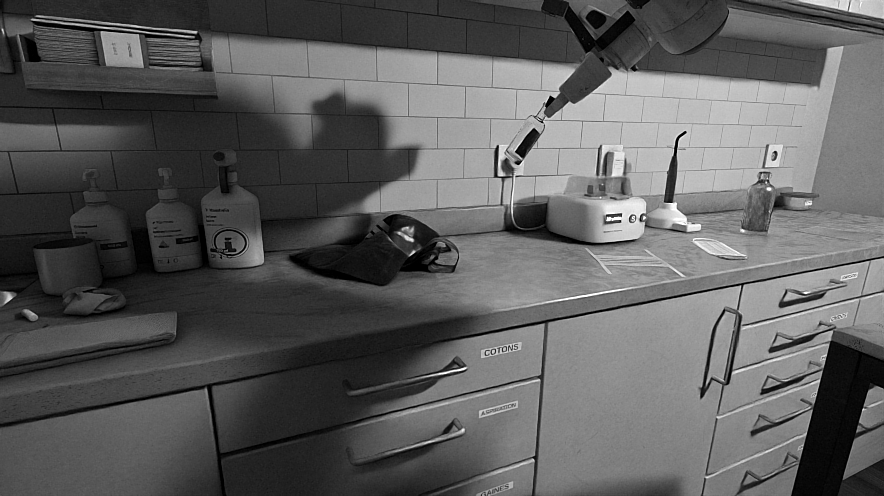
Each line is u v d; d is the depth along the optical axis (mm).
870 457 1453
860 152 1667
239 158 947
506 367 733
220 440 569
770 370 1071
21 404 464
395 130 1067
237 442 579
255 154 957
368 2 976
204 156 920
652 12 652
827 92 1709
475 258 967
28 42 723
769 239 1169
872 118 1626
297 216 1023
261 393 576
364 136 1041
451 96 1103
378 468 678
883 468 1635
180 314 657
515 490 812
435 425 703
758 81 1537
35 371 498
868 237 1201
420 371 667
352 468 660
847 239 1176
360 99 1018
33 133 803
